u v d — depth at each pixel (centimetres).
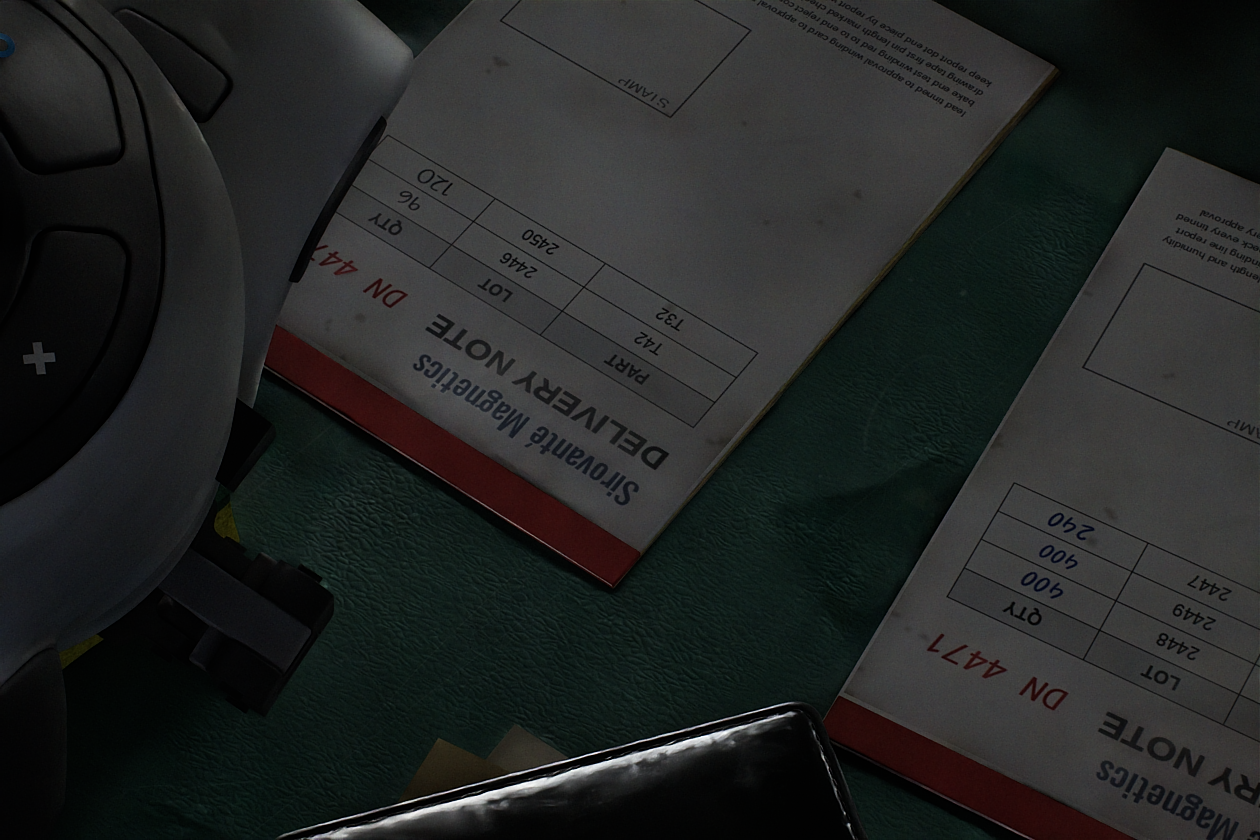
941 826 82.1
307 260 53.3
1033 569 86.0
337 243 91.9
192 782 82.9
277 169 52.5
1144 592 85.6
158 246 38.4
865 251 91.7
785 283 91.1
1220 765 82.8
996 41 95.8
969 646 84.7
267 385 89.5
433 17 96.7
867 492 87.6
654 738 82.7
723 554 86.5
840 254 91.6
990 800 82.3
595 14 96.4
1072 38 96.1
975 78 95.1
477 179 93.1
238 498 87.5
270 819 82.3
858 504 87.3
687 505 87.3
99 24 39.6
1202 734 83.3
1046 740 83.2
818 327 90.3
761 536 86.8
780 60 95.5
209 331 40.1
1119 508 87.0
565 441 88.2
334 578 86.1
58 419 37.5
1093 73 95.4
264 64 53.0
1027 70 95.2
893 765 82.8
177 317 38.6
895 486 87.7
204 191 39.9
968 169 93.4
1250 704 83.8
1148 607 85.3
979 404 89.1
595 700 84.1
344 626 85.3
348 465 88.0
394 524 87.0
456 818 81.3
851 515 87.2
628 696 84.2
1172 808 82.2
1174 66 95.5
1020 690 84.0
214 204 40.4
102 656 84.8
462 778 82.8
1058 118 94.5
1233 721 83.5
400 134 94.0
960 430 88.6
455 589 85.9
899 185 92.9
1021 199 92.9
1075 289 91.2
